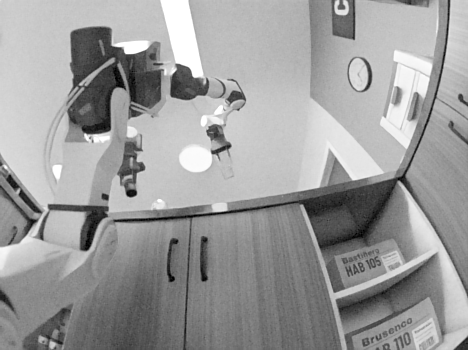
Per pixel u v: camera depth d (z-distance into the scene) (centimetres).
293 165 310.6
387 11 71.2
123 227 68.0
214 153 112.5
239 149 292.5
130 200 369.0
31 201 120.7
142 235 64.1
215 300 43.6
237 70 221.5
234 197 358.2
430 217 41.5
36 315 17.7
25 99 232.9
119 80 55.6
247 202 66.3
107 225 40.9
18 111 244.5
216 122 116.3
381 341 26.3
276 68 217.4
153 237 62.8
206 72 224.0
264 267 48.2
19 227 69.6
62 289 24.8
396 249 48.2
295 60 209.2
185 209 69.0
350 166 165.6
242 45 202.6
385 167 113.4
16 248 23.5
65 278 25.6
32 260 21.5
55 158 306.9
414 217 47.2
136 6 173.3
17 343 9.5
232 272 49.1
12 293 14.7
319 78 198.0
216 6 175.9
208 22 187.4
